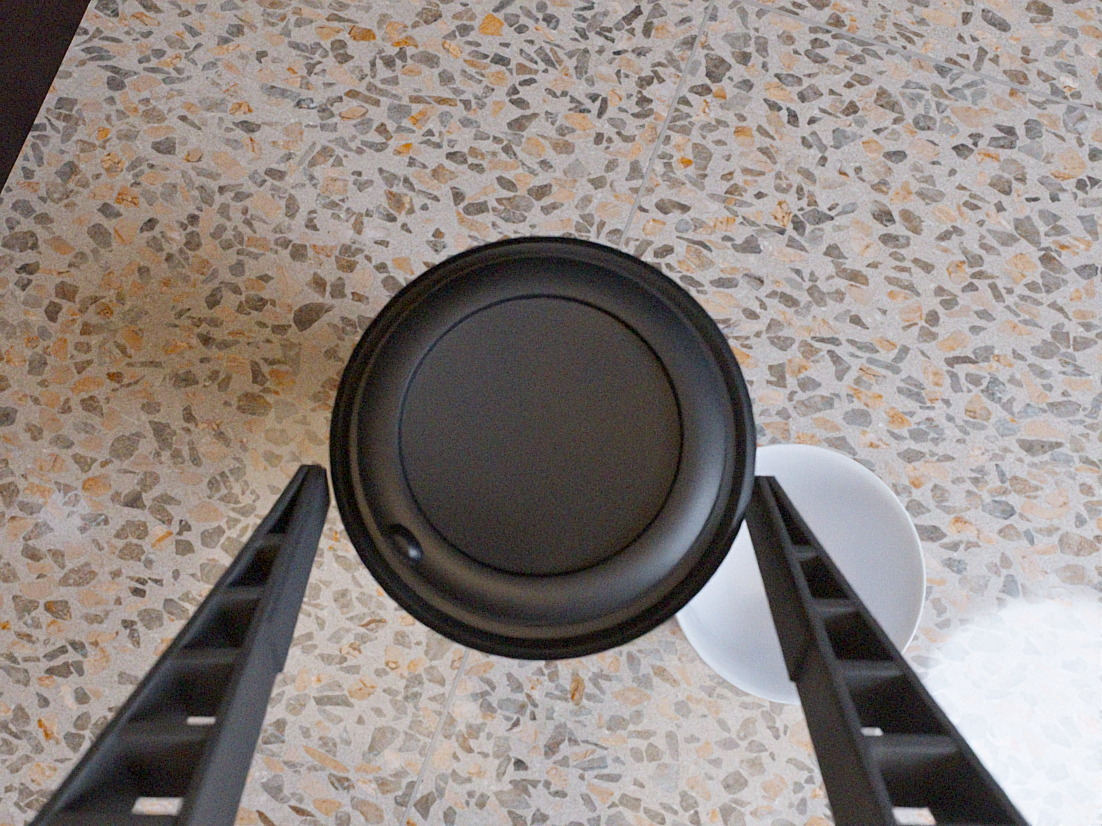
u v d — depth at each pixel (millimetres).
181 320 330
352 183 338
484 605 145
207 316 330
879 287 326
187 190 339
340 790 301
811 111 338
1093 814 295
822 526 297
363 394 152
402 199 336
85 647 311
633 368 153
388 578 157
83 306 332
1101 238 327
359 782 302
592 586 145
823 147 335
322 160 339
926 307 324
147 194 339
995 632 305
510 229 333
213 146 341
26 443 324
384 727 304
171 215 337
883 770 117
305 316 329
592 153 337
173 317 330
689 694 304
